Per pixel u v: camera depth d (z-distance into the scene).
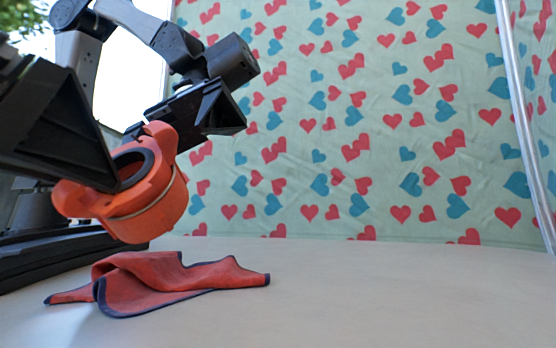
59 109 0.252
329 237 0.823
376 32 0.922
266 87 0.964
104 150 0.260
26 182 0.558
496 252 0.668
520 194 0.749
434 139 0.819
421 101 0.848
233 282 0.394
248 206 0.891
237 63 0.492
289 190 0.874
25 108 0.221
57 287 0.451
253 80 0.980
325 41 0.954
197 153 0.966
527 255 0.664
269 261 0.555
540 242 0.724
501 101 0.803
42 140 0.242
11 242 0.524
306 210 0.851
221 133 0.404
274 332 0.272
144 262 0.383
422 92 0.853
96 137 0.260
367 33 0.928
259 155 0.918
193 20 1.086
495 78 0.819
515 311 0.351
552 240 0.705
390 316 0.308
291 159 0.893
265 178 0.898
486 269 0.514
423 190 0.797
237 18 1.046
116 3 0.605
